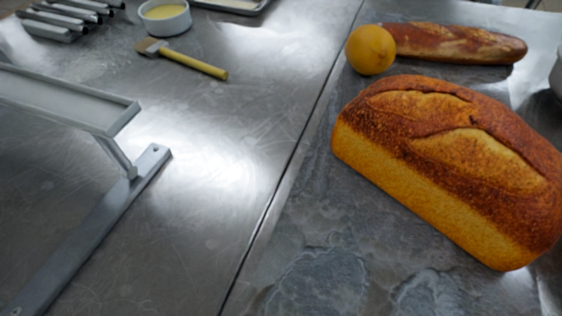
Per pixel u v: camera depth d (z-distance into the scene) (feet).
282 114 1.406
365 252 0.981
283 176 1.193
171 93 1.516
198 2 2.046
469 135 0.799
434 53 1.566
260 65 1.657
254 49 1.760
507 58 1.539
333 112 1.405
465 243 0.938
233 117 1.398
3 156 1.269
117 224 1.062
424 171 0.911
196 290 0.918
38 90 0.916
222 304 0.901
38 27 1.819
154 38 1.776
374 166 1.065
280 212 1.081
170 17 1.771
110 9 1.916
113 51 1.767
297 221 1.054
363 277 0.931
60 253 0.959
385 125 0.956
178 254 0.989
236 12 2.011
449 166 0.847
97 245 1.005
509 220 0.794
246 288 0.919
